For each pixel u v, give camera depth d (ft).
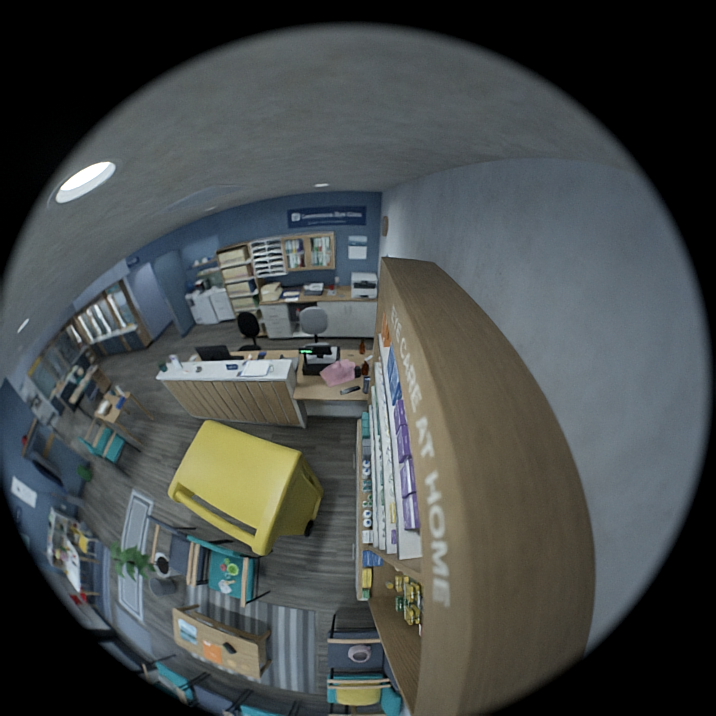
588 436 0.672
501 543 0.562
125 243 2.991
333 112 0.585
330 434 8.824
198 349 6.882
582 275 0.625
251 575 3.808
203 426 4.144
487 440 0.923
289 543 5.707
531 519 0.599
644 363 0.272
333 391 7.232
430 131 0.754
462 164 1.397
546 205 0.674
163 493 6.139
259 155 1.309
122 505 4.967
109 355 13.722
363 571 3.709
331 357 7.614
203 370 6.535
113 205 0.588
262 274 10.438
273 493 3.298
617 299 0.400
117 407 6.090
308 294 11.402
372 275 10.766
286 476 3.533
